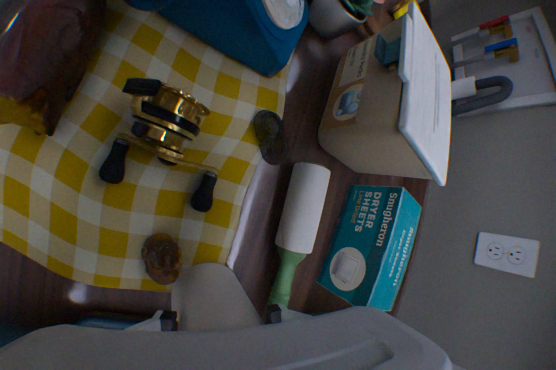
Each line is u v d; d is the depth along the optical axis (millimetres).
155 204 176
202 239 200
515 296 213
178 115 131
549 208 202
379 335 78
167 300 183
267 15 154
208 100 196
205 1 137
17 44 70
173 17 155
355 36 317
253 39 169
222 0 134
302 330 90
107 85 145
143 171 169
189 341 76
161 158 157
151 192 174
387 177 375
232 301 143
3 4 448
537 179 228
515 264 228
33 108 91
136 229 167
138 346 66
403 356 59
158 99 130
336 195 298
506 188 276
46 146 122
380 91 182
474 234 310
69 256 135
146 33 157
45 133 112
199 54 187
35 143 117
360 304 213
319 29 257
